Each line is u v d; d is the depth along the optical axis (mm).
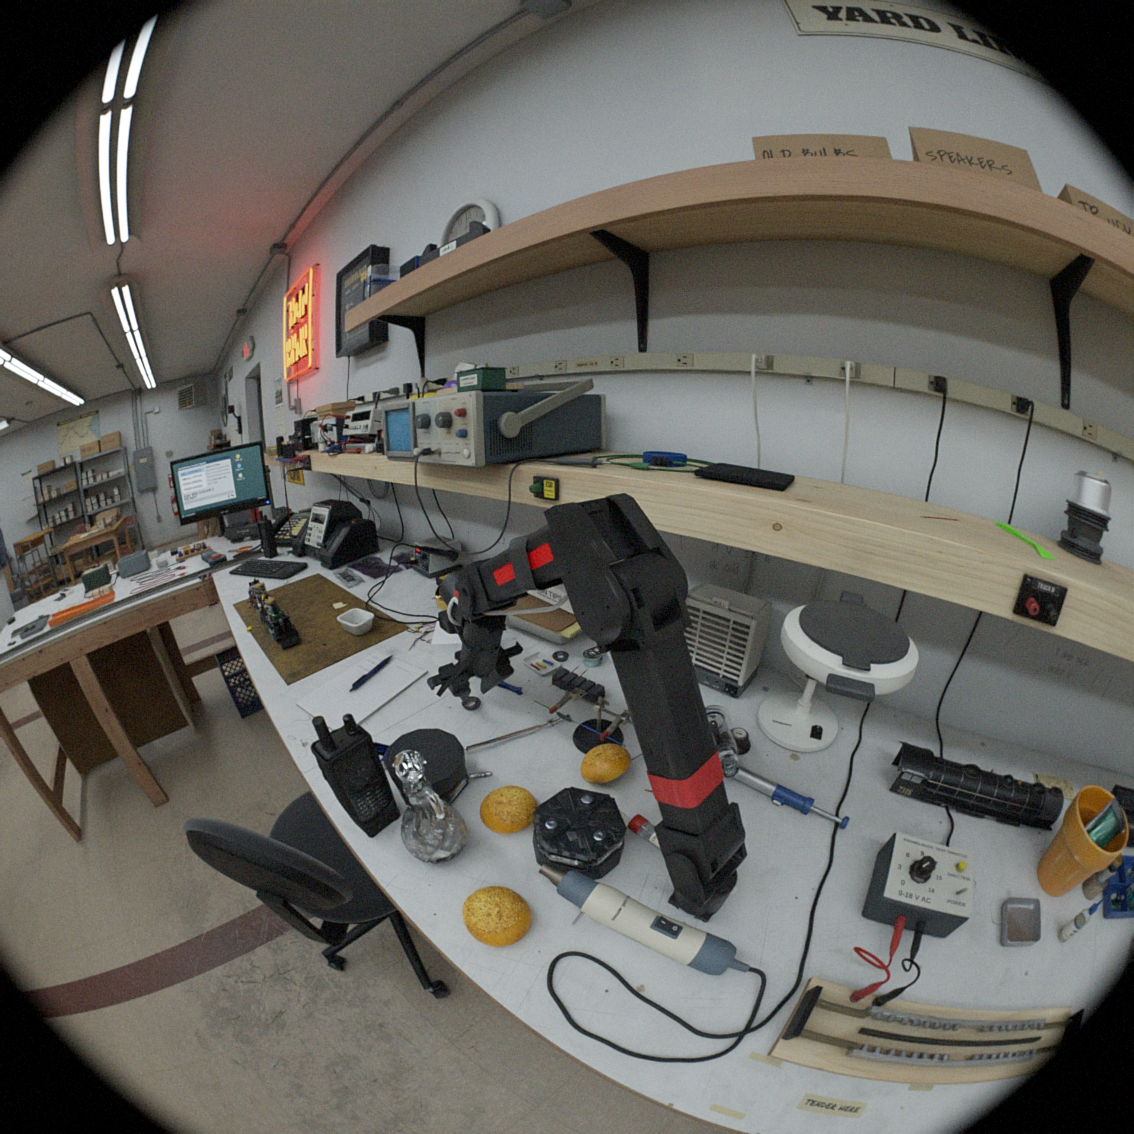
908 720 588
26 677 600
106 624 928
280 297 2126
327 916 586
